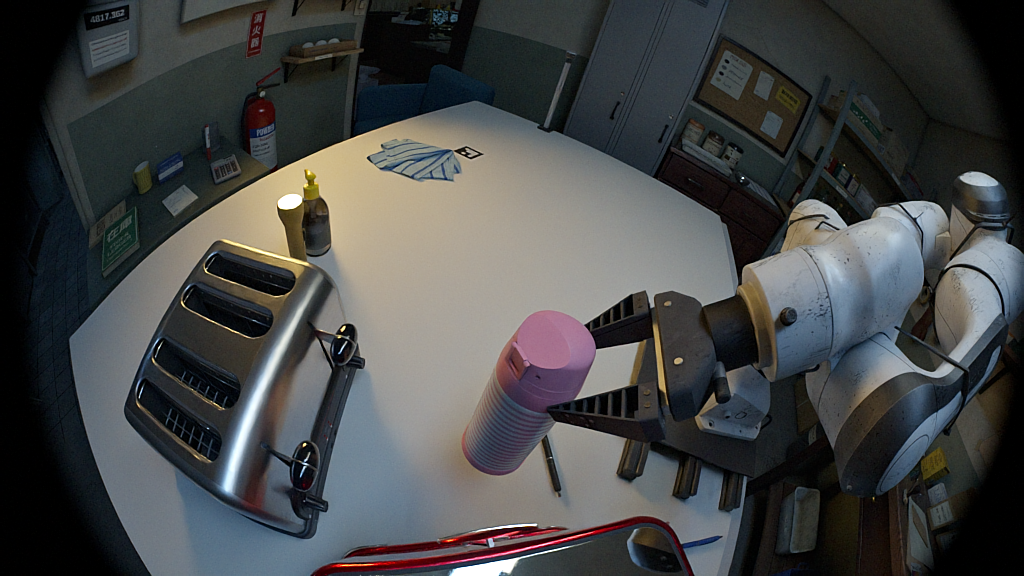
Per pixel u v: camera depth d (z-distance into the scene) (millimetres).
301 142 1356
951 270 99
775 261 185
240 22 640
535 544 162
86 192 270
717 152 1716
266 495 183
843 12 731
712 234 1163
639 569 154
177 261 431
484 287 646
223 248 311
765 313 177
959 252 115
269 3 701
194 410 174
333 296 359
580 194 1049
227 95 810
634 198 1158
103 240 333
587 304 689
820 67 1148
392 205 753
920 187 861
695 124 1688
